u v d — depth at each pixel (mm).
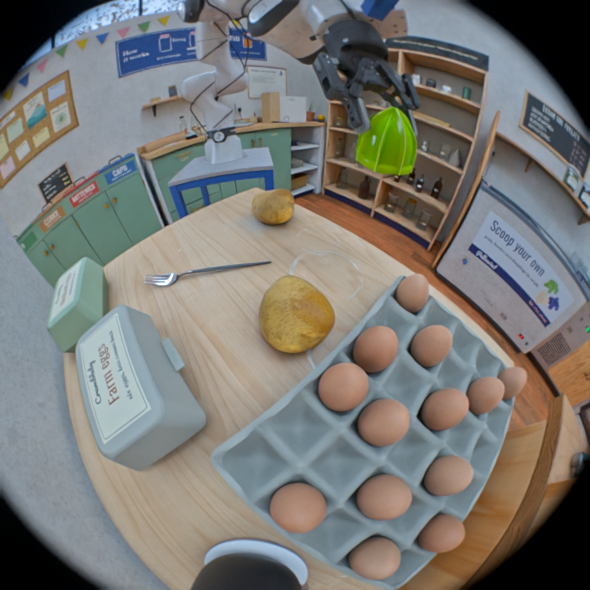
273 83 1318
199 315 240
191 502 104
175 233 364
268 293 198
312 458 120
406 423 102
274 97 1236
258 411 170
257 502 94
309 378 161
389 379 169
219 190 1402
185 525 83
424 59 452
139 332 148
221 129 521
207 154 613
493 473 72
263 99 1295
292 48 144
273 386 186
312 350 210
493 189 840
